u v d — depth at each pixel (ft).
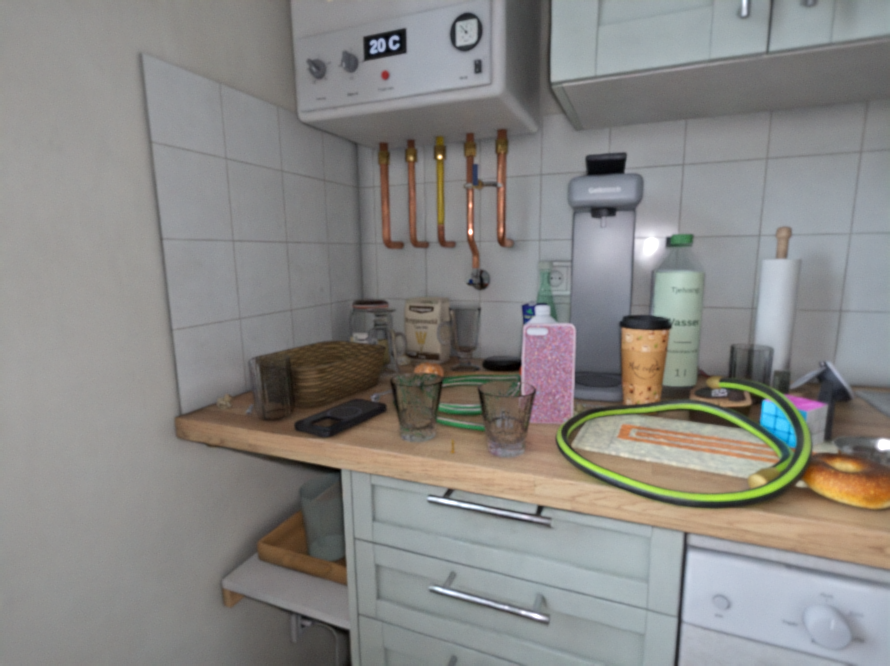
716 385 2.550
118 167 2.345
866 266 3.016
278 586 2.996
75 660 2.281
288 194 3.431
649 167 3.381
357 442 2.299
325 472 4.069
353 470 2.441
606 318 3.203
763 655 1.849
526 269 3.825
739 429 2.374
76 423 2.230
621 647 2.081
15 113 1.954
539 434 2.373
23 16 1.962
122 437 2.434
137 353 2.484
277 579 3.061
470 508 2.056
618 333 3.195
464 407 2.712
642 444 2.204
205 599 2.971
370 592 2.530
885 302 3.010
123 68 2.343
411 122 3.245
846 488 1.652
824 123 2.980
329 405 2.869
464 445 2.248
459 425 2.446
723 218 3.264
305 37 3.037
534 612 2.038
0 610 1.995
